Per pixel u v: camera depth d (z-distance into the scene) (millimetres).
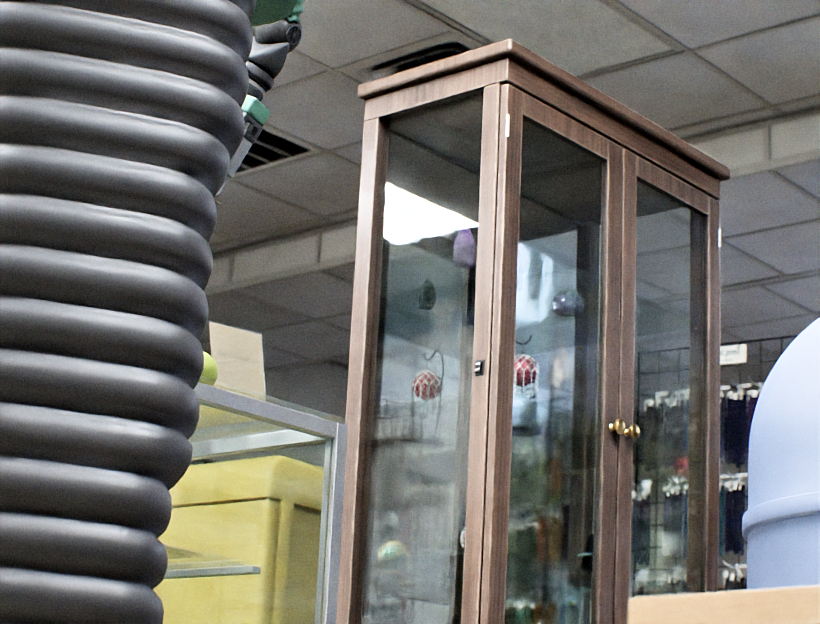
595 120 3541
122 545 1590
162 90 1727
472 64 3384
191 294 1698
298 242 8454
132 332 1648
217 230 8482
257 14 2154
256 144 7654
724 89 6520
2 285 1625
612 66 6398
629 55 6297
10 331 1609
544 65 3393
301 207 8095
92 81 1702
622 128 3616
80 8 1731
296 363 10097
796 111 6670
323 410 10696
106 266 1657
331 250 8282
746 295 9051
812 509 2096
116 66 1719
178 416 1668
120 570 1592
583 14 5994
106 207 1680
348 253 8198
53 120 1673
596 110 3549
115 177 1680
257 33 2567
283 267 8481
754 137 6803
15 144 1669
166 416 1659
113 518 1603
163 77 1734
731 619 1111
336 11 6064
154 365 1665
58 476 1583
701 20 5963
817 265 7839
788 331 9658
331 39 6292
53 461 1596
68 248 1658
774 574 2143
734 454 5635
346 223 8246
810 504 2100
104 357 1644
